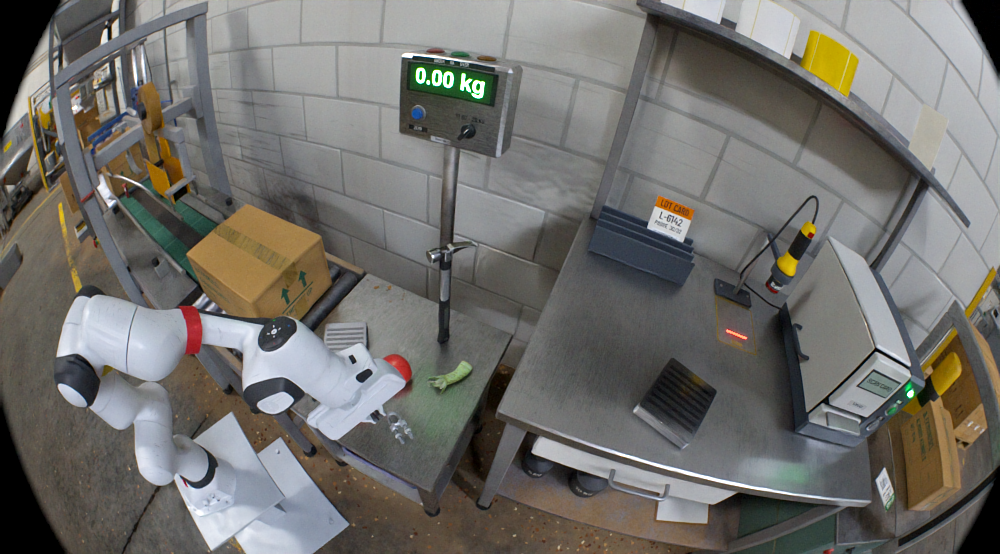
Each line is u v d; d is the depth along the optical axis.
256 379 0.454
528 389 0.608
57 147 1.872
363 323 0.952
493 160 1.076
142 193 1.277
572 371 0.646
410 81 0.699
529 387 0.611
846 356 0.482
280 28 0.984
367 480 1.184
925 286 0.635
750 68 0.640
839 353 0.509
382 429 0.776
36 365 0.661
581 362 0.663
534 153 1.015
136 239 1.027
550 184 1.059
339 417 0.604
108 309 0.270
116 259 0.859
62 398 0.718
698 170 0.861
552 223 1.139
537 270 1.275
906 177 0.537
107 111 2.160
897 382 0.384
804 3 0.459
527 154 1.025
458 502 1.191
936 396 0.687
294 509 1.002
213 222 1.206
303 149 1.330
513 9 0.769
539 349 0.673
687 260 0.854
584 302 0.777
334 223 1.536
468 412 0.849
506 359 1.661
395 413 0.801
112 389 0.332
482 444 1.387
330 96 1.123
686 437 0.534
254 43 1.057
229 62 1.160
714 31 0.447
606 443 0.548
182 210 1.209
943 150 0.401
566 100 0.885
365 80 1.039
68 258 1.393
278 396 0.465
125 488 0.690
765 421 0.593
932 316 0.654
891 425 0.718
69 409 0.718
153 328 0.332
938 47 0.241
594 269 0.860
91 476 0.585
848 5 0.387
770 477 0.498
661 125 0.831
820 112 0.607
